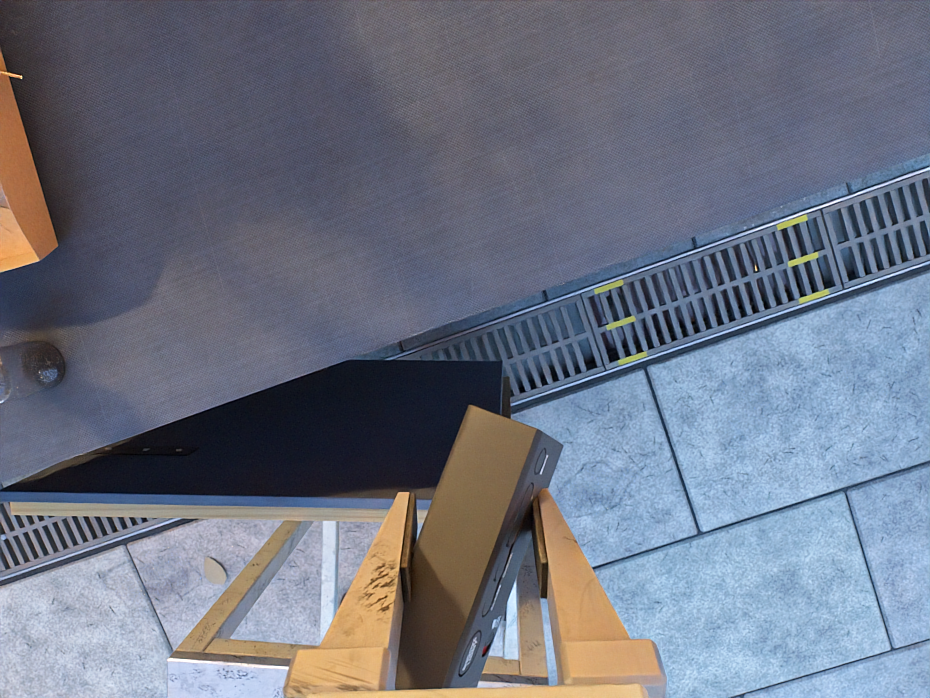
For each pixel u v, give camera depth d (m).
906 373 1.329
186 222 0.440
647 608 1.420
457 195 0.431
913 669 1.416
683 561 1.402
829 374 1.335
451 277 0.439
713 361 1.340
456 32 0.417
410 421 0.809
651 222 0.429
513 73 0.419
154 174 0.437
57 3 0.424
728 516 1.384
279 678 0.641
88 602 1.469
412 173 0.430
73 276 0.448
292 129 0.429
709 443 1.364
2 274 0.450
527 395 1.365
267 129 0.430
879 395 1.337
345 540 1.424
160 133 0.433
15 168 0.406
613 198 0.427
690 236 0.429
